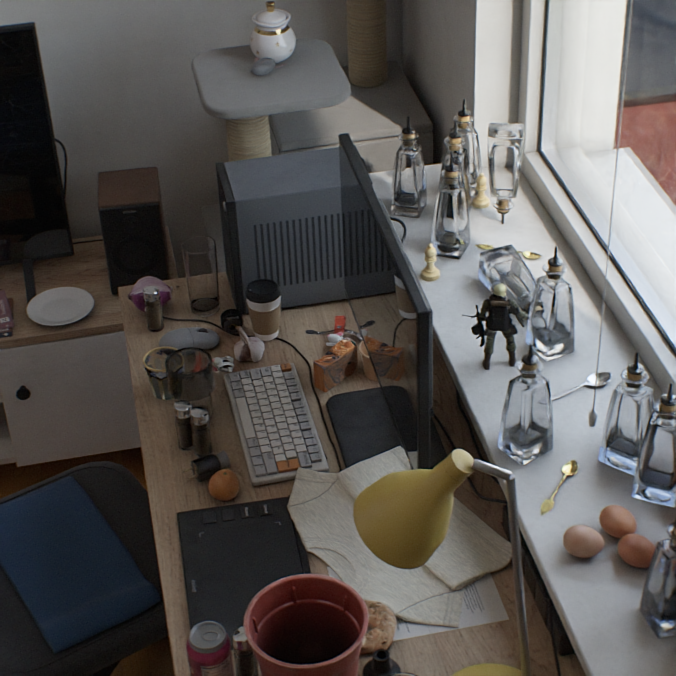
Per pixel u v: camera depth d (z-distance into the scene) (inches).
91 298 126.18
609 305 97.65
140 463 138.15
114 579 99.41
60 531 103.37
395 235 88.58
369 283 90.35
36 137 121.33
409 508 67.44
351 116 122.90
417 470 68.52
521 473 84.54
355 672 74.75
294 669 71.68
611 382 91.25
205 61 116.44
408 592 83.40
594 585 77.02
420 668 79.00
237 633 76.94
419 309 77.16
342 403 97.46
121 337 125.16
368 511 68.58
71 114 129.99
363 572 84.84
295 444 93.67
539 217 107.82
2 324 122.86
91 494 107.12
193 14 126.91
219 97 111.05
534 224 107.04
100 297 127.58
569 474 84.02
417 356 78.79
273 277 105.38
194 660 73.68
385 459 92.09
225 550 86.50
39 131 121.07
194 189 137.01
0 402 127.91
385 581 84.18
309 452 92.96
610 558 78.62
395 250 82.02
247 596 83.36
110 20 125.66
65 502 105.79
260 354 101.54
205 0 126.40
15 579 99.90
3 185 123.25
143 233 124.06
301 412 96.33
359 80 127.05
